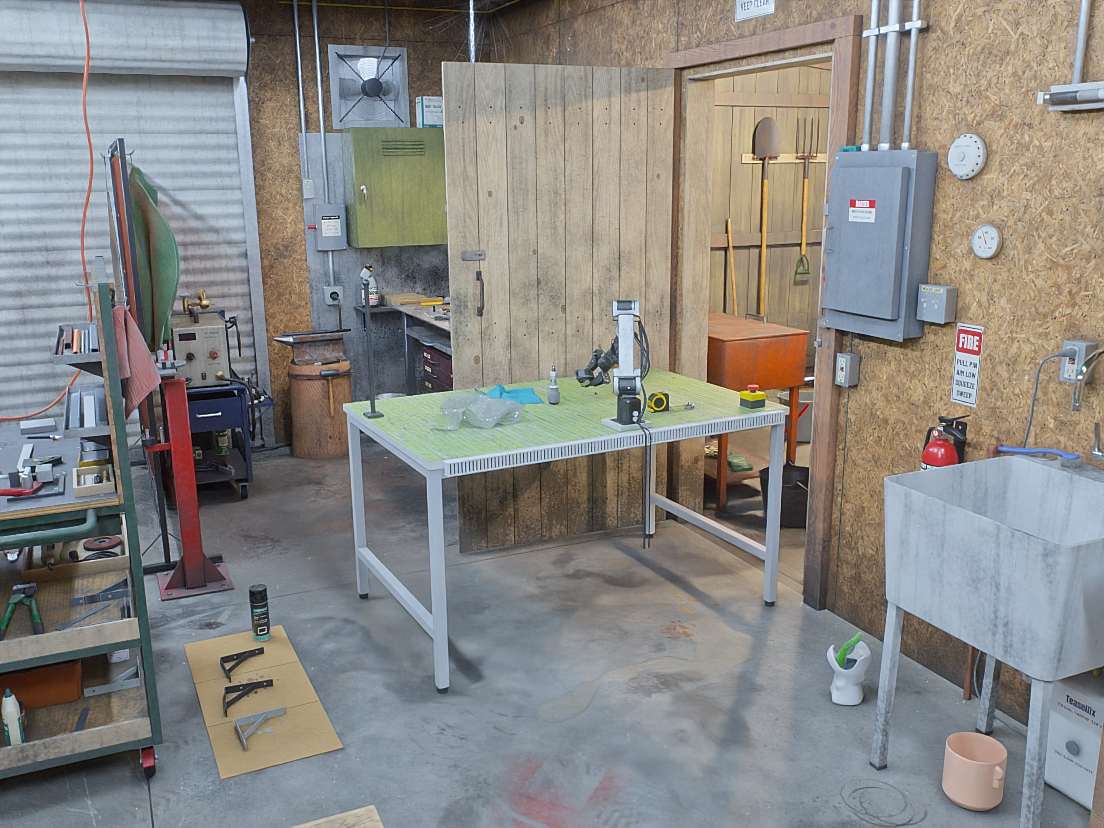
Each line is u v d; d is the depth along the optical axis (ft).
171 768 9.329
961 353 10.078
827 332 11.719
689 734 9.792
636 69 13.767
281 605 12.827
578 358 14.416
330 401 19.032
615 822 8.483
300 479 18.111
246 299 19.543
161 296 14.038
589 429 11.087
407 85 20.012
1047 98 8.547
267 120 19.079
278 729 9.940
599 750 9.539
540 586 13.324
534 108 13.335
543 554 14.435
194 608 12.769
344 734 9.861
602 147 13.831
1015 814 8.527
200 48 17.136
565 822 8.490
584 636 11.878
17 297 17.889
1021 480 9.101
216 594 13.188
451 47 20.231
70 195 17.887
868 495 11.579
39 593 9.515
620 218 14.177
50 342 18.241
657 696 10.505
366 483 17.833
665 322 14.835
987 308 9.725
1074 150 8.684
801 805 8.681
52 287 18.055
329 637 11.926
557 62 17.761
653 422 11.362
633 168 14.081
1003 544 7.430
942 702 10.323
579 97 13.542
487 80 13.009
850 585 12.047
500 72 13.051
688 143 14.266
